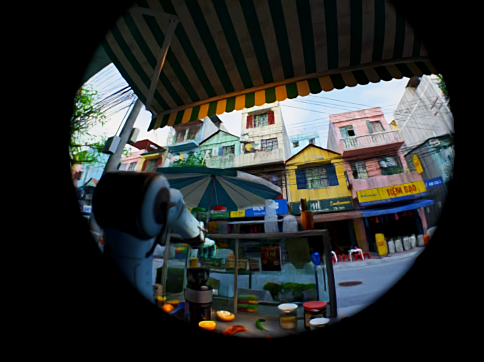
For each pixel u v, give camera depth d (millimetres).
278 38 1298
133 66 1477
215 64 1470
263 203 3224
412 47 1228
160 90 1667
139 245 223
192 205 3401
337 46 1310
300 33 1261
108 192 217
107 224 211
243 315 806
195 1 1112
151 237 249
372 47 1286
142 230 225
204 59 1437
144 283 216
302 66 1455
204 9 1156
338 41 1280
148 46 1346
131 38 1284
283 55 1393
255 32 1273
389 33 1183
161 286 838
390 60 1328
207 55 1411
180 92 1683
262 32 1272
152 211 237
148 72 1525
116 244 203
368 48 1296
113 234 206
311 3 1106
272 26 1236
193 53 1401
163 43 1215
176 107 1812
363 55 1343
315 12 1146
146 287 219
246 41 1323
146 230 227
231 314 766
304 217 1065
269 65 1461
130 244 213
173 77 1565
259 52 1385
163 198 270
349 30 1214
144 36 1283
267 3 1123
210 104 1698
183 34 1286
